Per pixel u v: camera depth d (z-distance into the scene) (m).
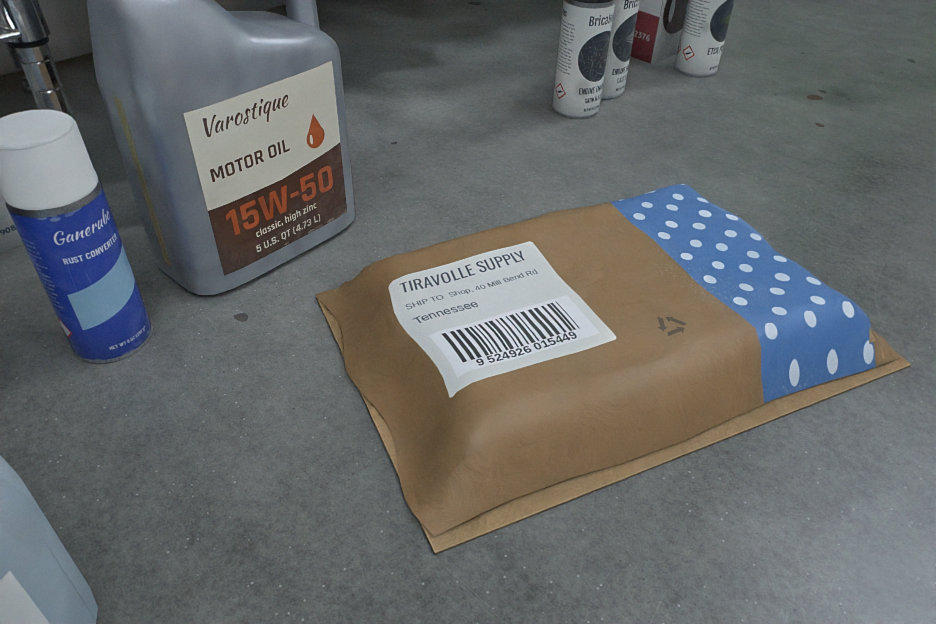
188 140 0.573
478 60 1.131
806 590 0.465
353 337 0.620
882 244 0.768
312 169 0.682
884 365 0.622
